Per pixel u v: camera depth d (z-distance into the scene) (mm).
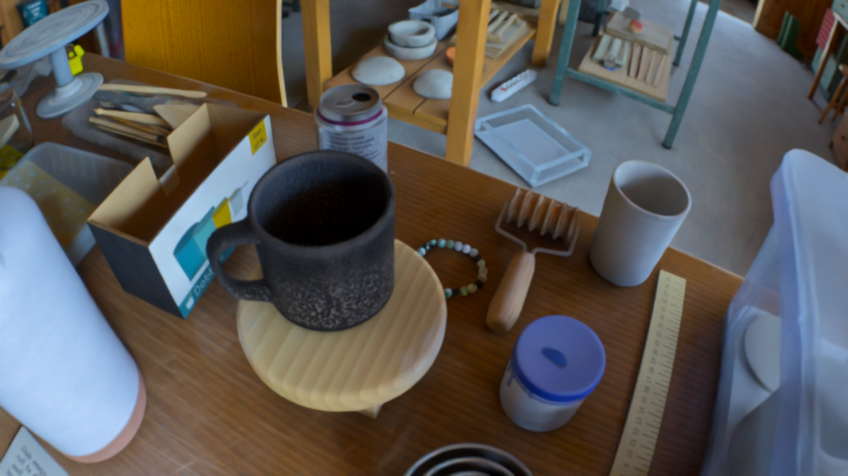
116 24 1500
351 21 2659
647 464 315
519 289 401
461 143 1620
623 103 2184
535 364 308
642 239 387
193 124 444
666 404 354
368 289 302
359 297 301
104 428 272
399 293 345
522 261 419
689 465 315
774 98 2549
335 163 325
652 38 2254
